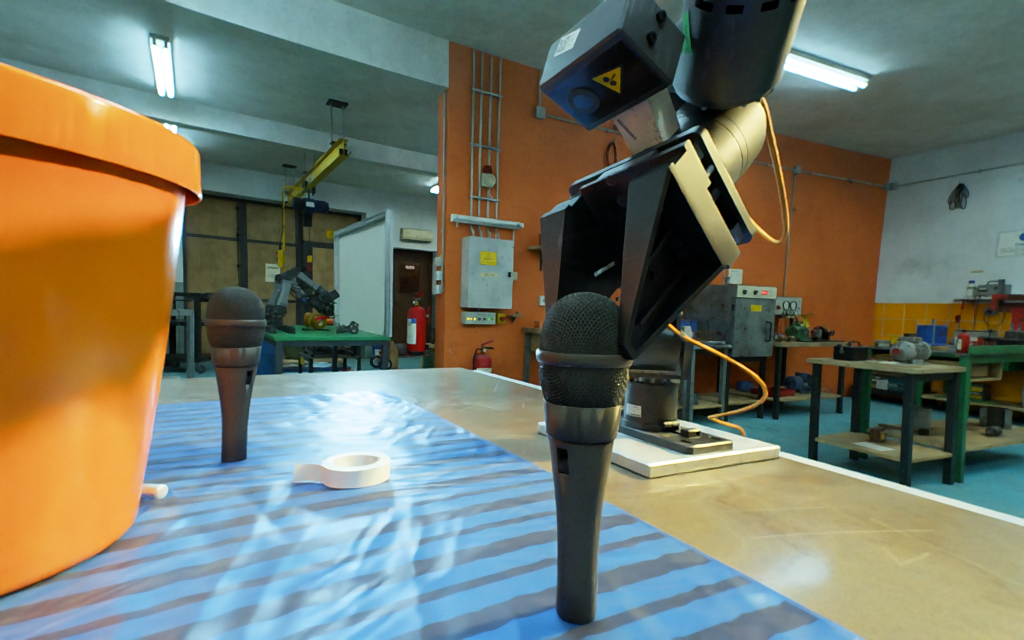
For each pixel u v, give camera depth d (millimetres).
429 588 329
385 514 437
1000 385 6316
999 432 4085
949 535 463
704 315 5319
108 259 338
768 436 4651
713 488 534
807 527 454
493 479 527
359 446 634
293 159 7798
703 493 518
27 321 309
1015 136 6267
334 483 494
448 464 571
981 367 3908
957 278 6613
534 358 4724
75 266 322
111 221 336
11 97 286
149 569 356
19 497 322
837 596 351
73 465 341
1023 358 3975
